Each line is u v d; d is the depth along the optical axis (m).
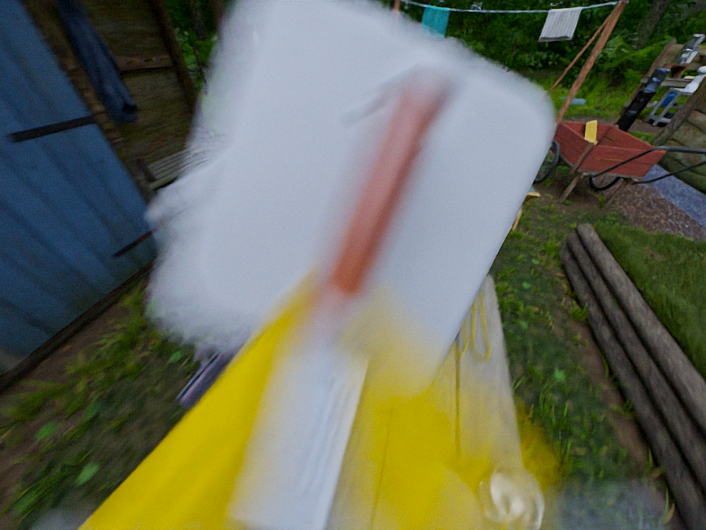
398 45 0.109
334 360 0.137
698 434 0.964
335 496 0.449
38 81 1.062
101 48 1.627
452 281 0.131
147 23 1.979
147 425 1.127
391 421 0.053
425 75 0.070
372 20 0.108
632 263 1.470
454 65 0.071
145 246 1.665
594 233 1.762
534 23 7.763
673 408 1.045
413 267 0.128
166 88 2.229
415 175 0.080
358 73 0.111
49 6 1.488
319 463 0.482
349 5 0.107
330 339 0.085
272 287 0.126
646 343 1.209
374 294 0.130
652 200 2.857
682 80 5.112
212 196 0.117
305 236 0.122
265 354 0.068
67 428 1.112
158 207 1.721
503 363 0.640
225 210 0.118
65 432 1.101
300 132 0.114
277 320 0.082
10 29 0.965
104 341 1.330
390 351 0.071
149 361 1.342
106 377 1.250
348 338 0.089
